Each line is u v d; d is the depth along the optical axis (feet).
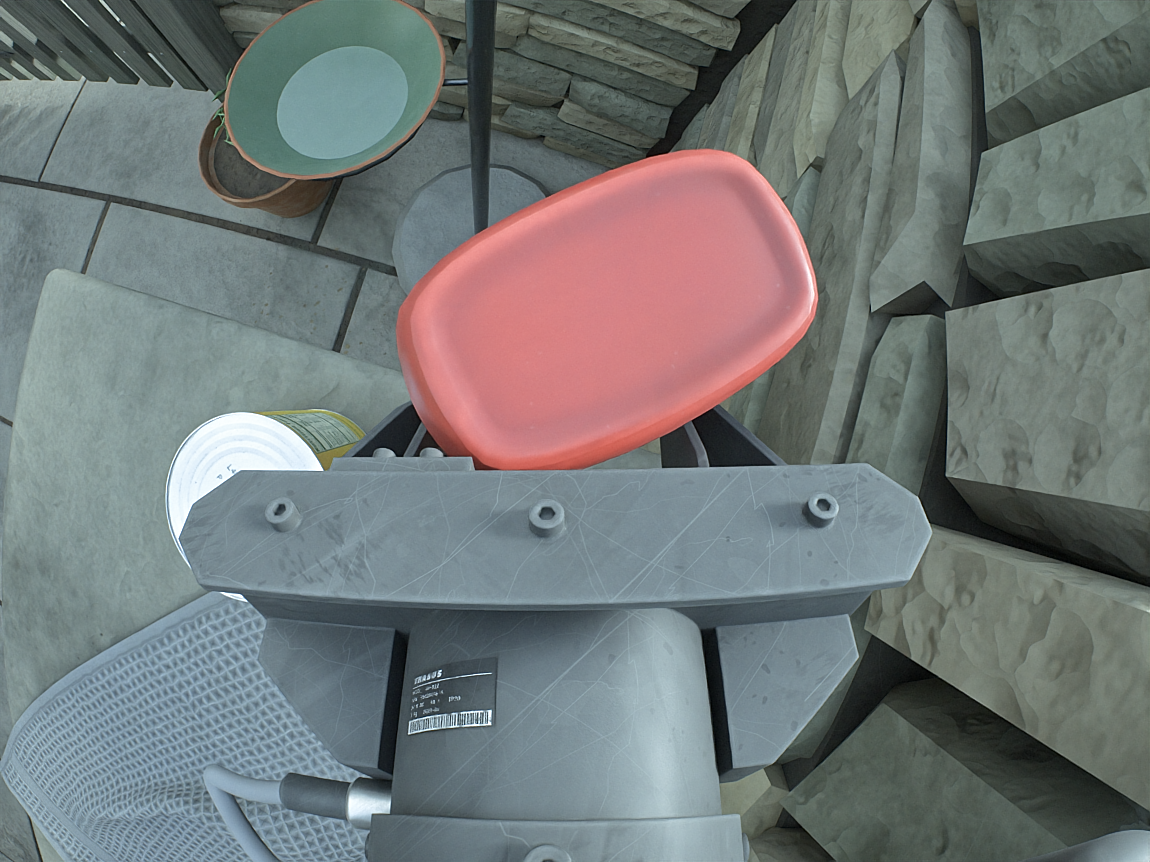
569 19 2.049
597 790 0.207
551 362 0.307
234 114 1.285
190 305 3.207
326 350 0.977
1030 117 0.518
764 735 0.264
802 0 1.332
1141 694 0.221
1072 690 0.284
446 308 0.301
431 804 0.214
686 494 0.247
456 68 2.736
